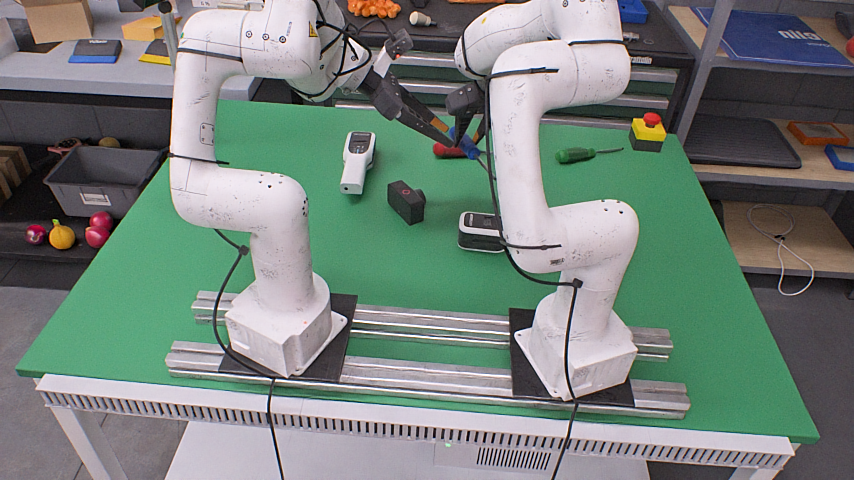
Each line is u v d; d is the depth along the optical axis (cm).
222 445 156.0
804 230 255.2
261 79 175.3
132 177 239.8
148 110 252.9
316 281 92.9
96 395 89.8
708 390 95.9
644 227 127.6
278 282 83.1
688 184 141.1
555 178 140.1
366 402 91.4
